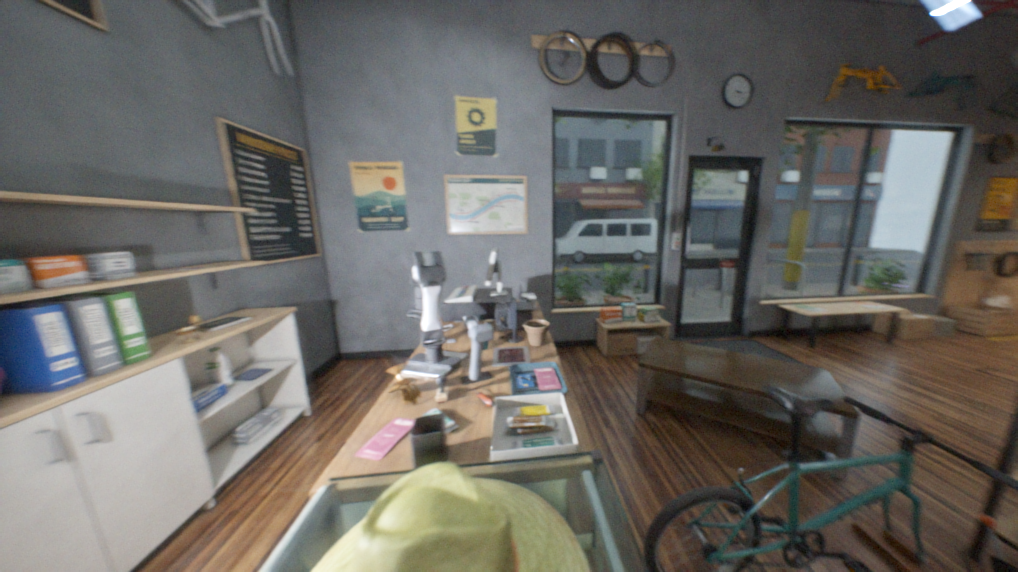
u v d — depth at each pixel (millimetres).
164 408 1320
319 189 2904
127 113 1483
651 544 1077
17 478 925
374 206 2992
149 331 1549
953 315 4027
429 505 343
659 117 3275
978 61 3514
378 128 2869
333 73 2740
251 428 1872
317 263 2920
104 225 1387
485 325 1011
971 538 1359
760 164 3480
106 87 1408
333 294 3103
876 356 3234
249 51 2206
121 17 1470
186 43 1769
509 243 3230
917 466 1764
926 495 1576
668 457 1844
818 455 1853
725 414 2013
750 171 3496
